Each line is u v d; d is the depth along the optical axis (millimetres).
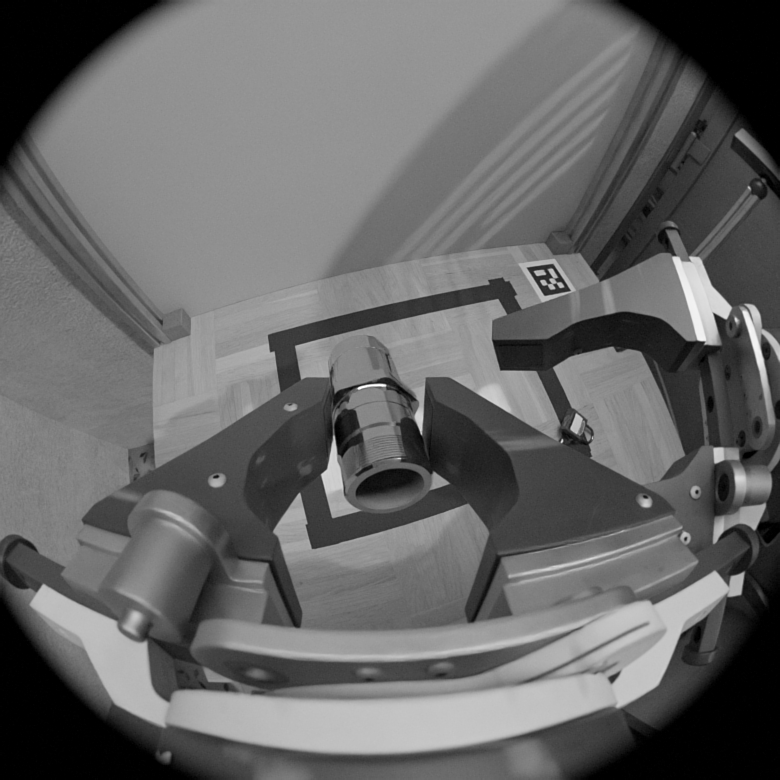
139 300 400
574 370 485
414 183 404
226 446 70
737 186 326
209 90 203
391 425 104
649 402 466
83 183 214
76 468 801
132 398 822
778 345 51
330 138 308
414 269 550
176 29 126
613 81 253
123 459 1115
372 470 92
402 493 110
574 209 516
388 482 116
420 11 178
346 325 501
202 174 290
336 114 280
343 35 193
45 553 518
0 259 254
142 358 678
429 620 342
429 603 352
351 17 175
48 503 610
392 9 173
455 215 481
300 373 468
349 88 253
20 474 524
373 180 383
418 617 344
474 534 388
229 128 252
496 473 75
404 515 397
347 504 400
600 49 207
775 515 78
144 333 435
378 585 360
